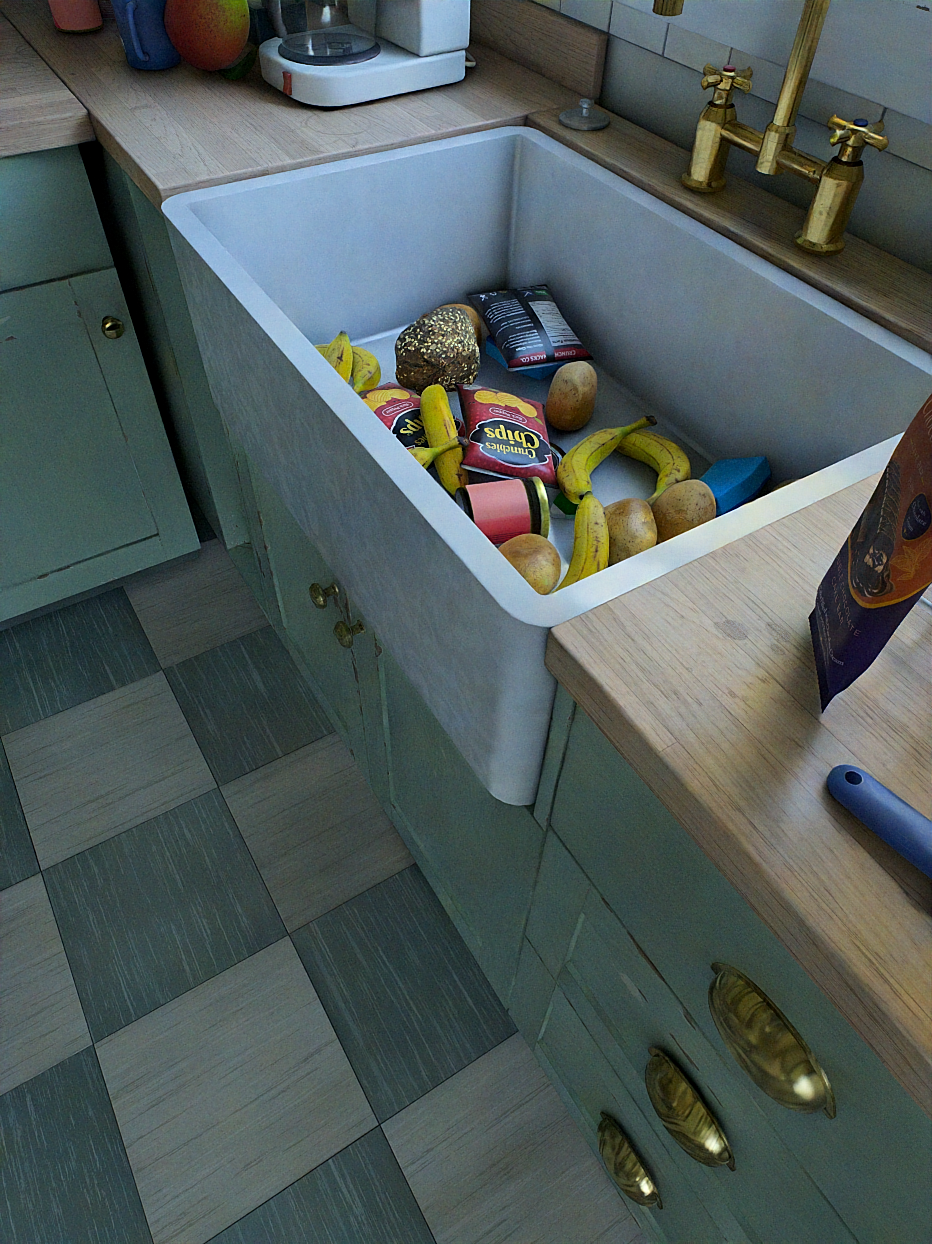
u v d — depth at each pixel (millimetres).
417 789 1105
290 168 998
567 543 914
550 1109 1147
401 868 1370
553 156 1055
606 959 737
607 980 756
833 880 416
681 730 473
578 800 630
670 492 871
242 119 1076
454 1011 1227
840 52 839
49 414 1354
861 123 784
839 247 859
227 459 1536
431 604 666
